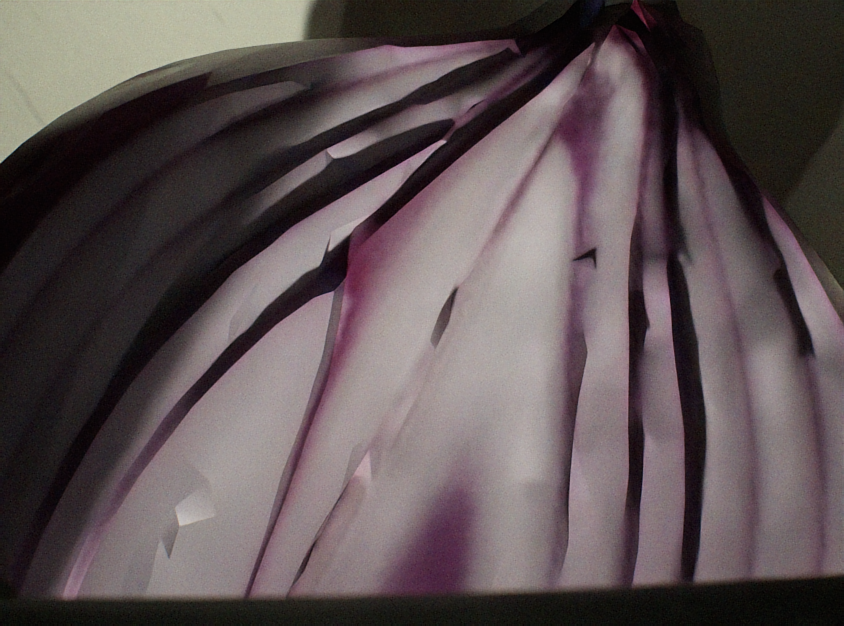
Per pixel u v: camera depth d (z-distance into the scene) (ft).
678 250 0.384
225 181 0.358
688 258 0.383
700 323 0.376
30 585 0.338
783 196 0.533
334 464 0.382
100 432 0.343
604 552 0.360
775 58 0.539
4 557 0.337
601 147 0.399
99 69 0.529
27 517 0.339
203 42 0.532
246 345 0.362
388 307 0.385
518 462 0.377
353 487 0.388
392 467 0.387
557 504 0.369
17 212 0.335
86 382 0.343
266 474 0.371
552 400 0.379
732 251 0.380
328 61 0.370
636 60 0.404
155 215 0.348
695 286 0.380
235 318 0.360
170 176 0.349
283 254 0.365
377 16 0.535
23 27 0.530
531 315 0.389
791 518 0.350
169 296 0.353
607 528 0.362
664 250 0.385
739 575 0.349
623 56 0.405
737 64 0.538
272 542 0.376
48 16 0.531
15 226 0.333
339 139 0.374
